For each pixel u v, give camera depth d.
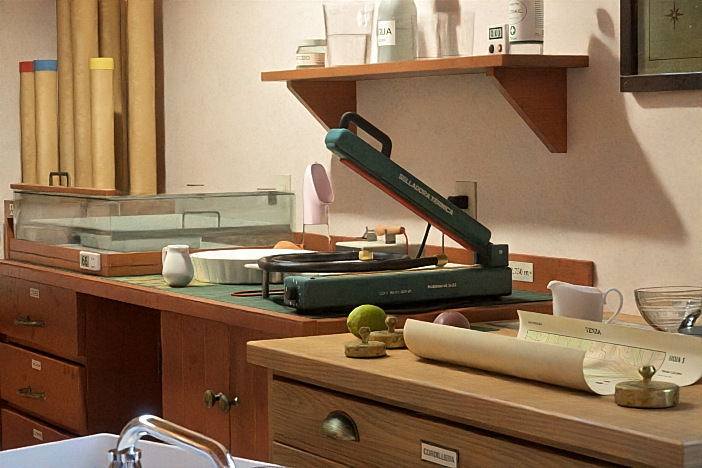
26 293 4.008
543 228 3.203
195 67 4.531
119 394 3.780
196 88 4.531
